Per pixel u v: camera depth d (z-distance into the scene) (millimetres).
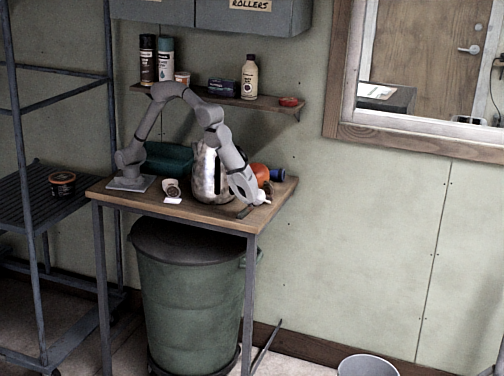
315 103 2345
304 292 2677
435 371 2569
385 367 2466
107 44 2479
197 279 2255
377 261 2493
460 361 2521
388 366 2453
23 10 2677
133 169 2299
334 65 2252
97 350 2804
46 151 2921
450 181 2265
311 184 2476
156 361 2536
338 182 2429
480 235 2298
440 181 2278
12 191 2542
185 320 2346
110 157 2795
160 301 2340
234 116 2491
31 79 2798
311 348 2759
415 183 2316
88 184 2642
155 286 2320
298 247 2605
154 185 2339
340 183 2428
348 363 2480
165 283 2283
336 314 2658
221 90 2356
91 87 2412
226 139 1946
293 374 2711
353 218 2463
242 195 1999
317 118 2364
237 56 2392
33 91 2819
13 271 3295
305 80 2327
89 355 2770
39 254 3192
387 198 2379
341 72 2252
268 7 1993
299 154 2447
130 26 2515
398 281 2491
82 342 2853
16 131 2058
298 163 2463
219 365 2517
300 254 2614
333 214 2489
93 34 2593
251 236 2093
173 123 2608
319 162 2428
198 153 2150
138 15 2175
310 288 2658
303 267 2632
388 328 2589
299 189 2504
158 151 2621
